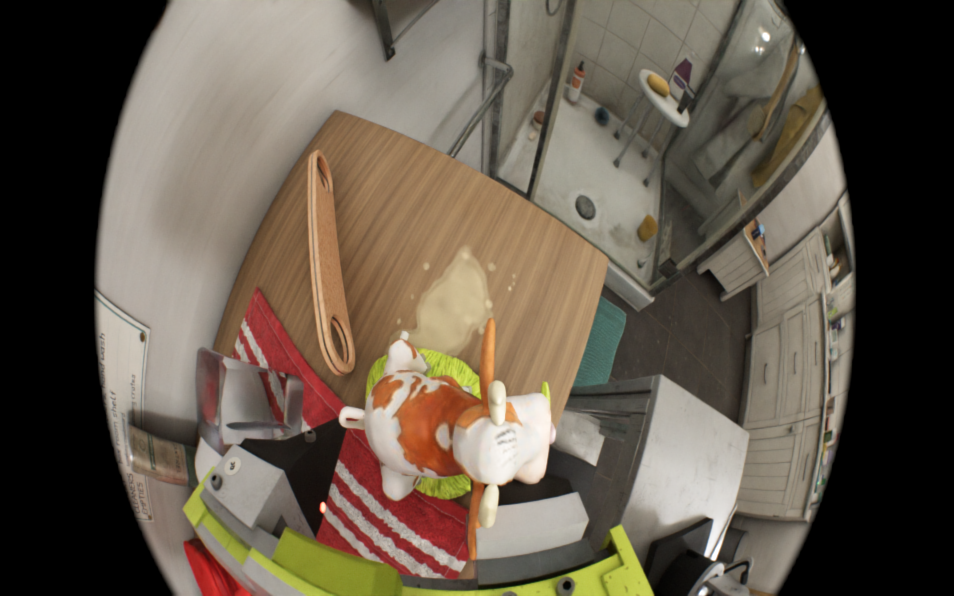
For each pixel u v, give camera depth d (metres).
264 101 0.156
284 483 0.061
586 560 0.053
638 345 0.982
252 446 0.068
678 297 1.038
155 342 0.076
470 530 0.061
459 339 0.181
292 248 0.204
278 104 0.176
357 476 0.151
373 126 0.241
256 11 0.086
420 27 0.314
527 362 0.177
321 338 0.141
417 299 0.189
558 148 1.149
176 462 0.074
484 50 0.522
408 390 0.103
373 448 0.106
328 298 0.157
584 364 0.962
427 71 0.394
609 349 0.973
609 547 0.059
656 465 0.203
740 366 0.907
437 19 0.335
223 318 0.184
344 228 0.207
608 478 0.839
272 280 0.195
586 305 0.187
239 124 0.138
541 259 0.197
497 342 0.181
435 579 0.055
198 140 0.094
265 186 0.206
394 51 0.294
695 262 0.613
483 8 0.425
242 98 0.127
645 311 1.023
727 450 0.191
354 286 0.192
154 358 0.073
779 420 0.406
